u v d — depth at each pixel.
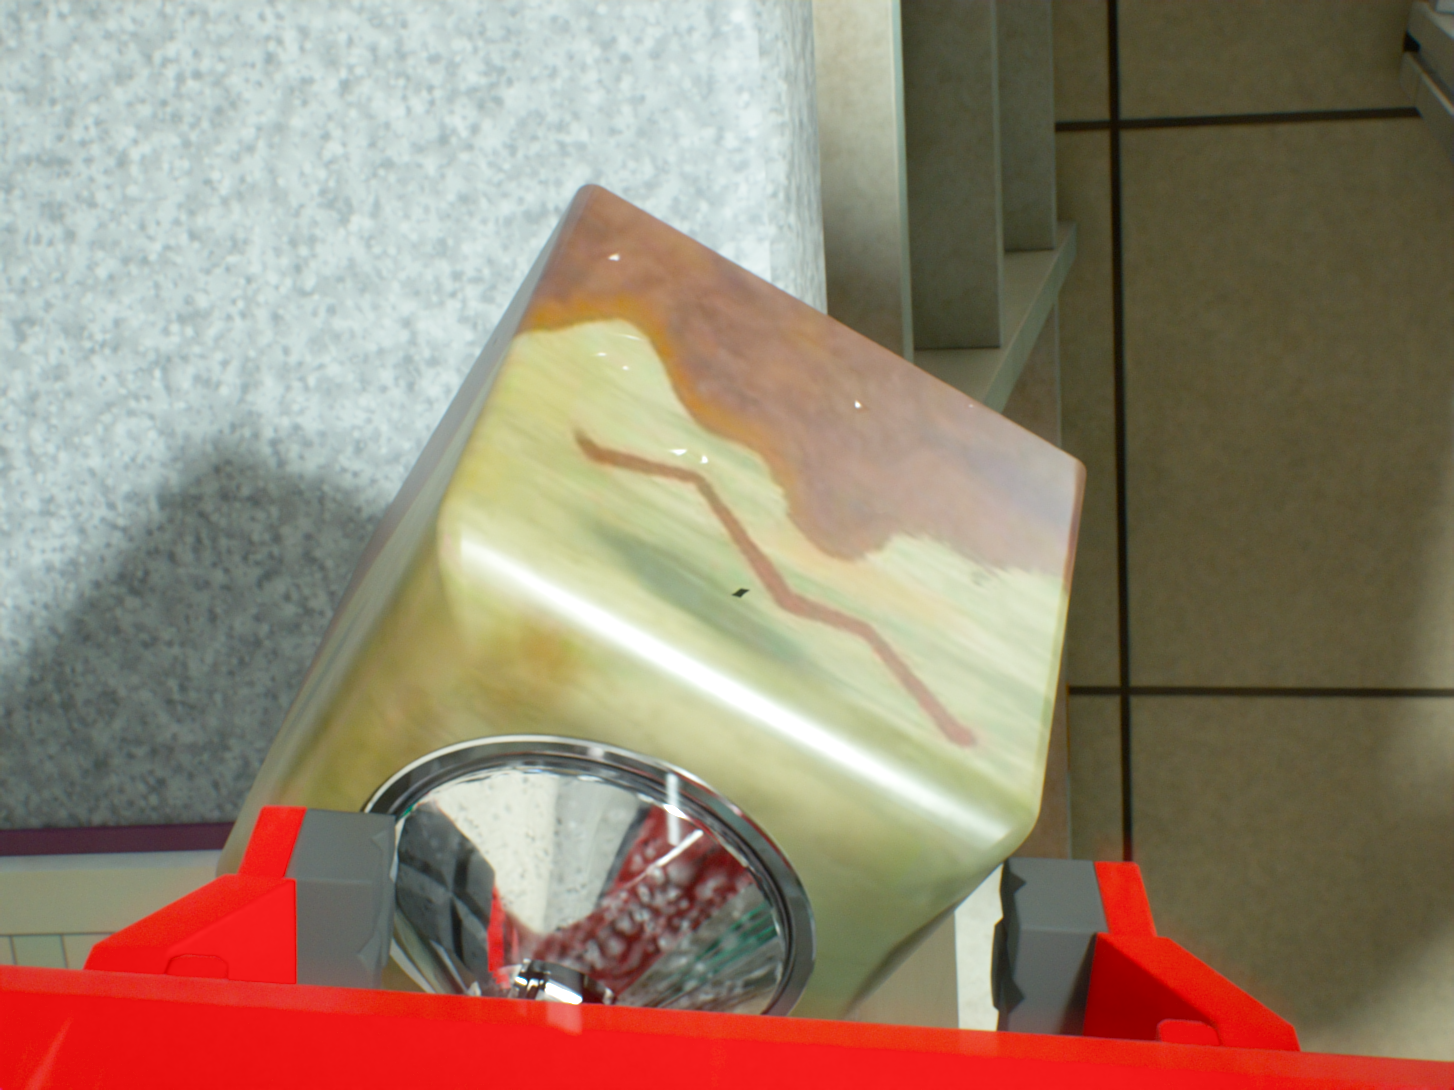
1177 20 1.256
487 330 0.405
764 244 0.395
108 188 0.413
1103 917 0.265
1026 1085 0.221
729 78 0.387
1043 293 1.092
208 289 0.413
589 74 0.391
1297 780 1.344
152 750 0.438
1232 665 1.335
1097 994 0.263
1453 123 0.900
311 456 0.417
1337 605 1.315
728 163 0.390
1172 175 1.276
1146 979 0.255
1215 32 1.253
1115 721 1.357
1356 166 1.256
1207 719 1.346
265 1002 0.225
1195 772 1.355
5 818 0.448
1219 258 1.282
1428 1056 1.369
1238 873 1.364
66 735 0.441
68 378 0.423
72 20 0.406
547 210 0.398
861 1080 0.220
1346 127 1.252
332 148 0.403
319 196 0.405
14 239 0.418
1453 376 1.272
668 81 0.388
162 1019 0.222
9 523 0.432
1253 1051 0.230
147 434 0.423
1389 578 1.306
